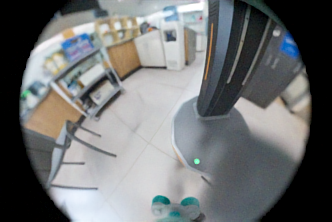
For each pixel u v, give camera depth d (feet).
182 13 5.408
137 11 5.221
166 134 2.071
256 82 1.470
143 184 1.221
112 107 3.221
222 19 0.206
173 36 2.969
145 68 5.865
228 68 0.507
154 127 2.264
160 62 4.454
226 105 0.959
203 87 0.956
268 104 1.405
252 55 0.302
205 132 1.136
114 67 3.957
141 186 1.182
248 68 0.422
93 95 2.371
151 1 3.461
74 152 1.674
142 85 3.954
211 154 0.887
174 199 0.915
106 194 0.877
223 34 0.297
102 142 2.062
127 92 3.793
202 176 1.161
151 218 0.563
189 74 4.064
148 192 1.074
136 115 2.664
